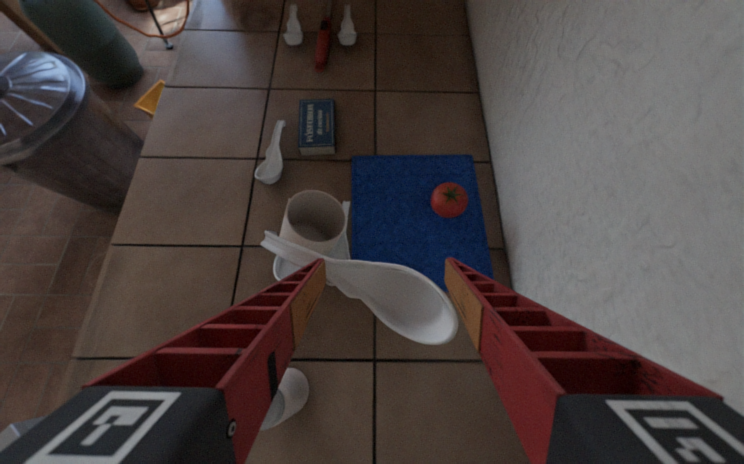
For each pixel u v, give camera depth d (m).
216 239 0.458
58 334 1.239
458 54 0.611
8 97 0.930
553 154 0.348
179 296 0.426
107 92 1.712
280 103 0.557
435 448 0.365
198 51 0.602
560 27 0.338
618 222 0.257
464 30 0.638
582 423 0.060
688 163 0.201
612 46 0.265
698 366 0.194
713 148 0.187
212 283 0.434
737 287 0.174
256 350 0.089
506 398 0.095
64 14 1.330
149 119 1.648
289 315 0.120
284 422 0.372
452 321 0.157
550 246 0.352
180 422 0.061
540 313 0.109
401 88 0.575
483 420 0.377
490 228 0.472
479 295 0.123
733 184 0.176
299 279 0.158
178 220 0.468
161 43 1.862
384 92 0.571
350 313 0.421
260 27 0.631
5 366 1.192
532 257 0.390
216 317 0.108
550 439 0.070
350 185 0.496
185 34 0.619
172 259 0.445
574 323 0.098
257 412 0.089
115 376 0.077
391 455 0.362
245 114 0.546
